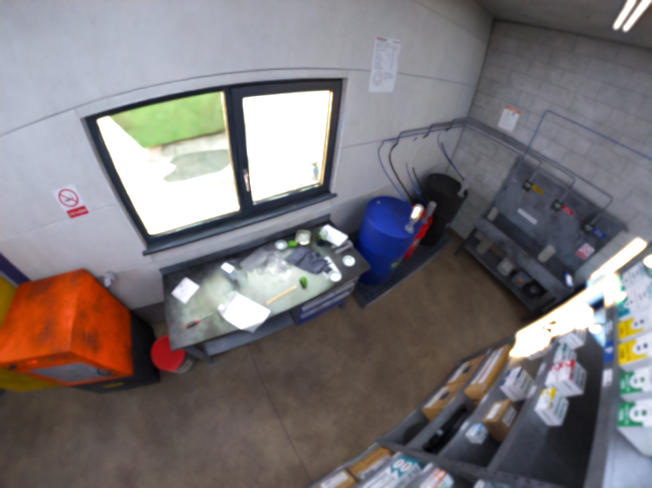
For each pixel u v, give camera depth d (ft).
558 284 4.006
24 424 2.153
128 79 2.533
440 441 2.203
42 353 1.904
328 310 6.498
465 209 9.001
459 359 4.853
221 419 3.990
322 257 5.495
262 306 4.426
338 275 5.046
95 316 3.285
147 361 4.462
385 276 6.869
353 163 5.861
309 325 6.558
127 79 2.525
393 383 4.713
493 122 6.729
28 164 2.216
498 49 5.439
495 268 6.880
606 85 2.495
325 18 3.270
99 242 3.660
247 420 4.038
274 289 4.788
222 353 5.659
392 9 3.604
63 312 2.621
